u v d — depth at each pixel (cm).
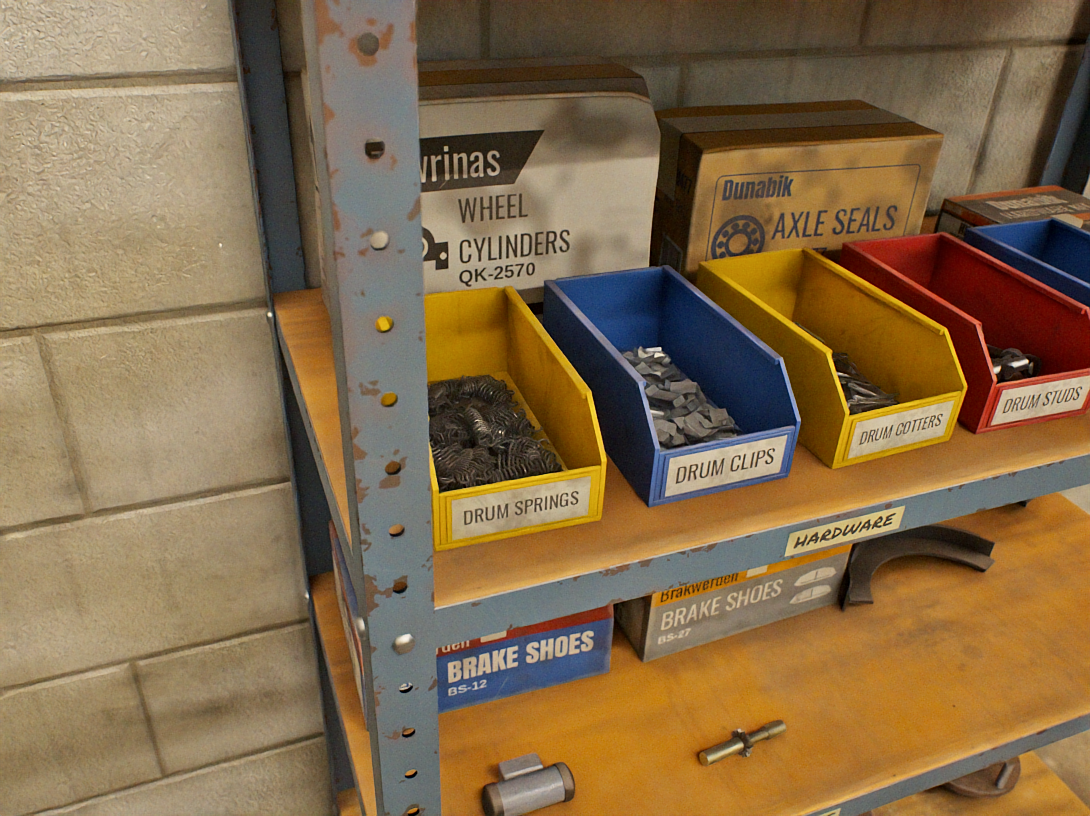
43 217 74.4
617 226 73.9
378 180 36.1
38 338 79.5
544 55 82.5
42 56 68.7
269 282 78.7
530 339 64.0
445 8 77.4
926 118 101.6
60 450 85.1
